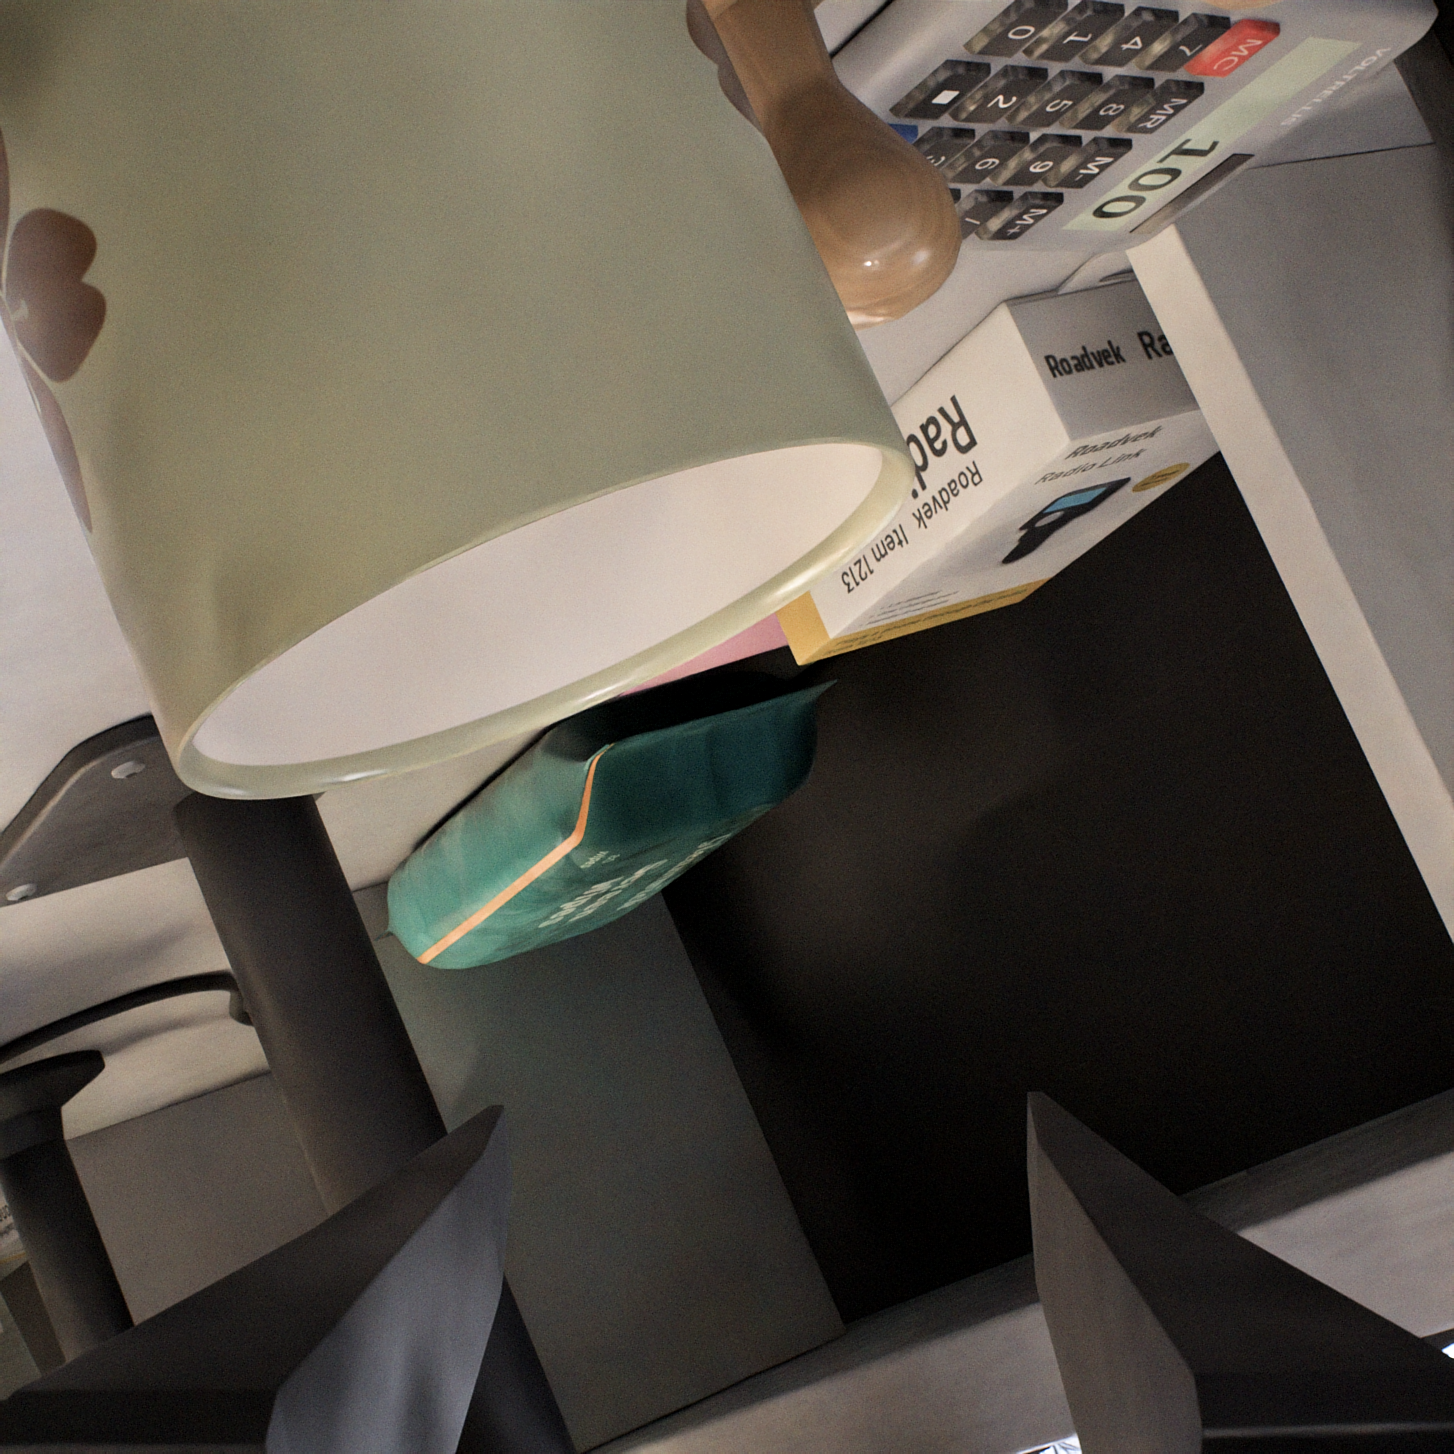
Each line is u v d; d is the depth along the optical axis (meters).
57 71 0.305
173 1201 1.434
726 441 0.292
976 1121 1.073
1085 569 0.936
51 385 0.317
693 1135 1.135
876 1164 1.130
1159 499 0.901
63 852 0.814
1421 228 0.710
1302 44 0.558
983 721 0.998
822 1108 1.146
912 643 1.013
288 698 0.361
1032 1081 1.041
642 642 0.376
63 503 0.570
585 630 0.378
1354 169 0.705
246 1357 0.220
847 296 0.426
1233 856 0.926
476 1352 0.271
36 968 0.991
